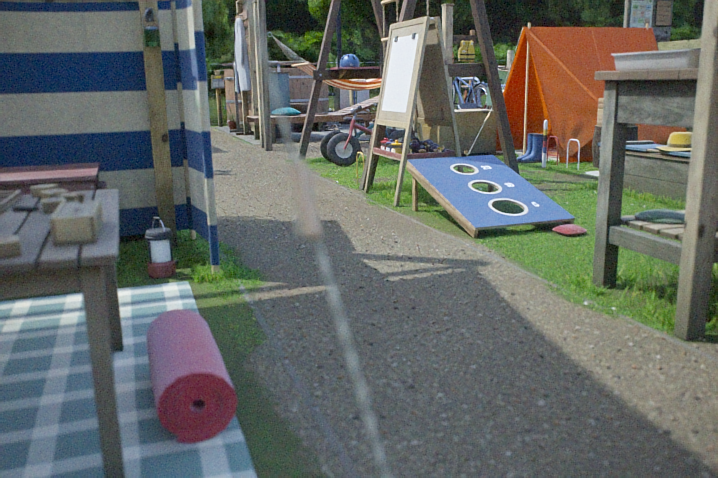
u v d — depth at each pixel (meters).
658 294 2.354
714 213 1.865
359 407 1.585
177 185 3.268
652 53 2.114
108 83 3.055
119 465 1.282
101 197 1.757
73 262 1.148
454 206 3.397
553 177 5.138
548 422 1.498
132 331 2.097
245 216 3.870
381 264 2.812
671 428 1.462
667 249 2.123
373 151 4.520
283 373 1.779
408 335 2.025
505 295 2.378
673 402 1.577
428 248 3.061
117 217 1.490
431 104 4.334
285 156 6.985
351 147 6.029
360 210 3.992
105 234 1.318
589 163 5.855
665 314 2.085
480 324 2.103
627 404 1.572
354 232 3.416
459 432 1.464
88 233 1.240
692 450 1.375
